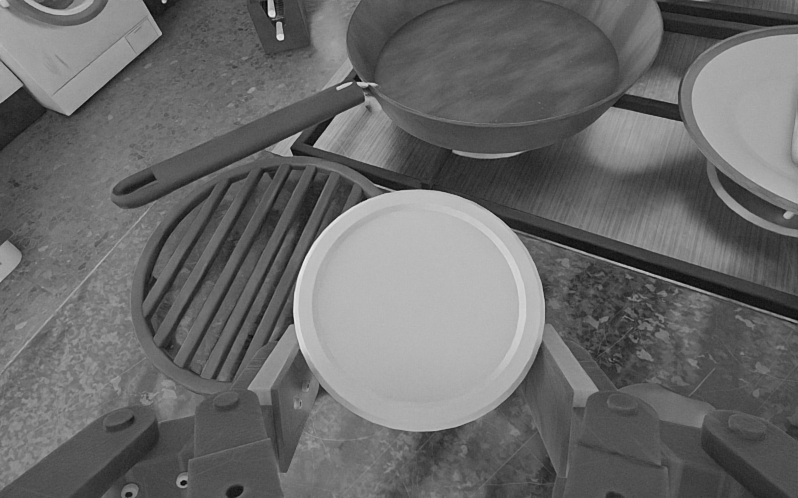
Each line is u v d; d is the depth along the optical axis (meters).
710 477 0.075
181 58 2.012
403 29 0.426
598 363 0.246
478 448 0.231
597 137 0.393
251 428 0.080
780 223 0.326
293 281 0.277
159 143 1.733
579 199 0.362
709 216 0.340
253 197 0.337
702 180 0.358
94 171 1.693
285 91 1.808
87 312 0.301
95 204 1.603
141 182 0.289
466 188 0.381
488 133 0.303
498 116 0.353
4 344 1.345
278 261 0.305
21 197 1.666
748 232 0.330
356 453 0.236
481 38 0.406
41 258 1.502
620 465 0.062
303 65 1.882
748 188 0.275
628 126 0.396
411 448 0.234
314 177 0.323
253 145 0.297
